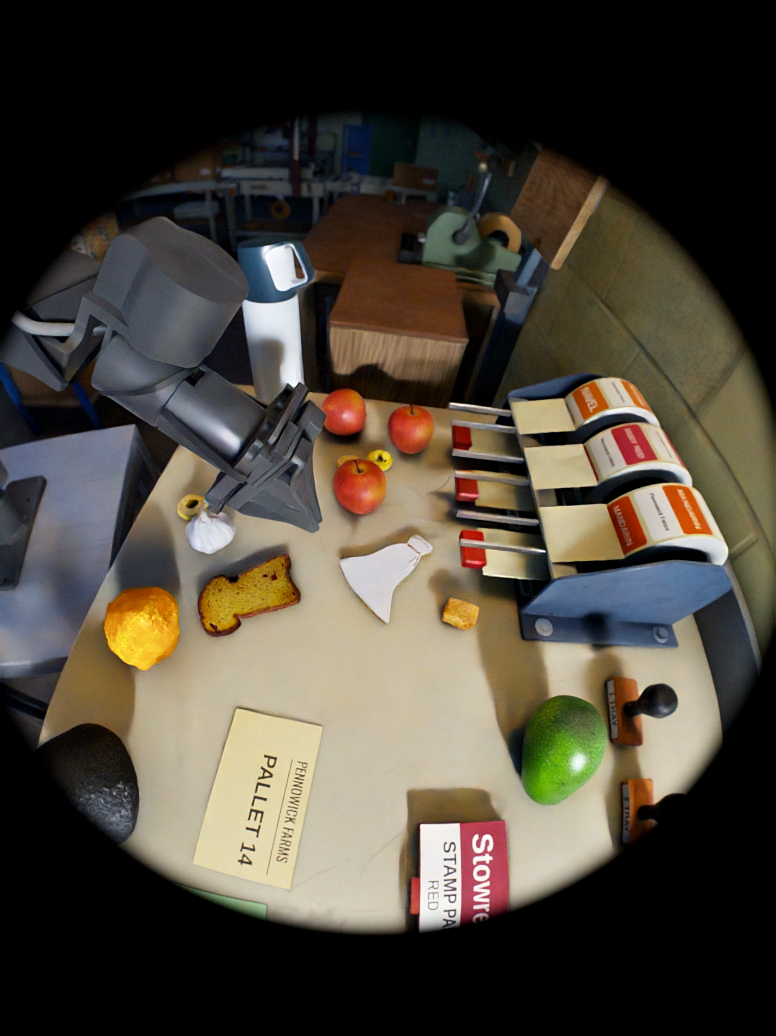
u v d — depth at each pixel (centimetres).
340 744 30.4
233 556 40.3
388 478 49.6
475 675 34.9
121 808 21.2
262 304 37.1
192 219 337.2
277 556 39.8
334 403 48.6
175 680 32.0
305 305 117.0
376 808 27.6
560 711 26.7
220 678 32.6
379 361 71.3
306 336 126.0
